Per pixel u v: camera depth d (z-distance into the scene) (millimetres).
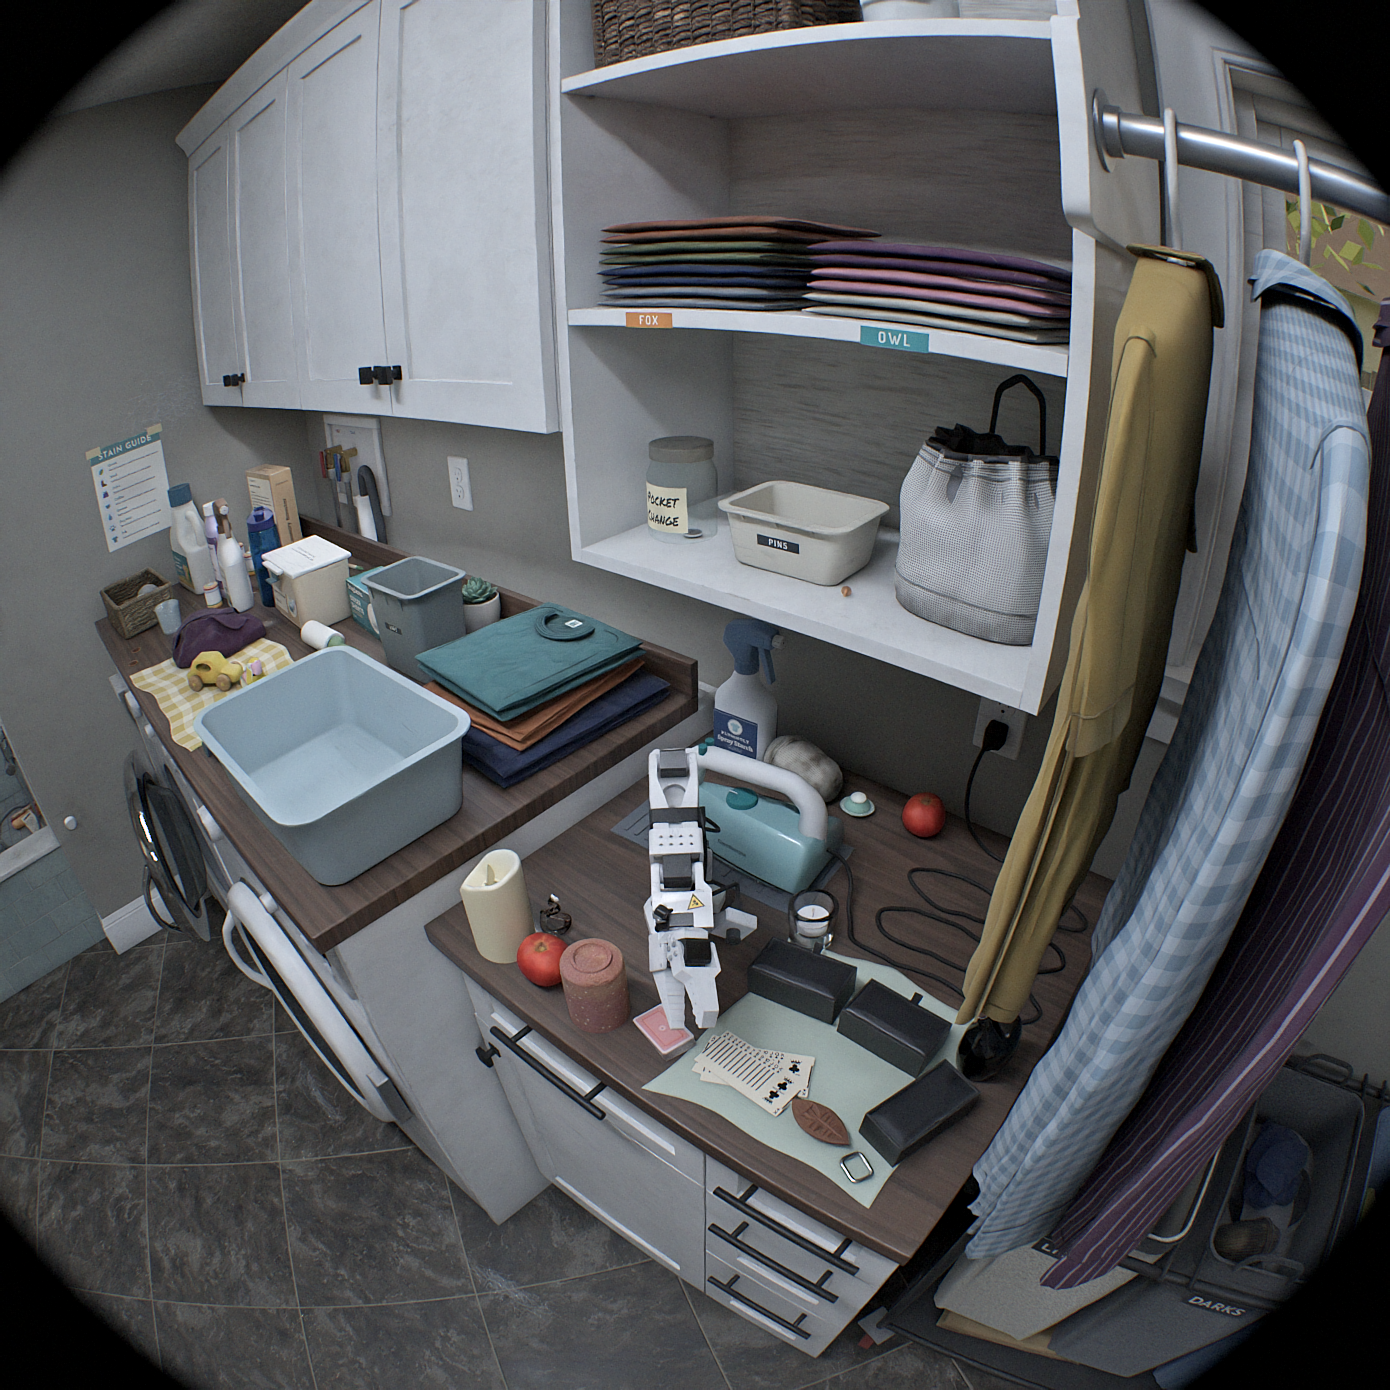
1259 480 324
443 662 1144
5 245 1025
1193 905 242
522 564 1557
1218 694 367
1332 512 180
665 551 921
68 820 1689
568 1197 1418
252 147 1075
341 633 1490
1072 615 641
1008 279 509
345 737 1164
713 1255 964
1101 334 492
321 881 880
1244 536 432
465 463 1540
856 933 932
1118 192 393
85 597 1604
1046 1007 801
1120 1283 665
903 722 1117
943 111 671
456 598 1282
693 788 848
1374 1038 698
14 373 1216
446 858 948
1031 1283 751
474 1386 981
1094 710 332
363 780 1069
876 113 722
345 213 957
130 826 1880
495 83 677
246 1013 1787
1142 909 390
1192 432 352
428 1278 1204
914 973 869
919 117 693
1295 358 243
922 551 730
